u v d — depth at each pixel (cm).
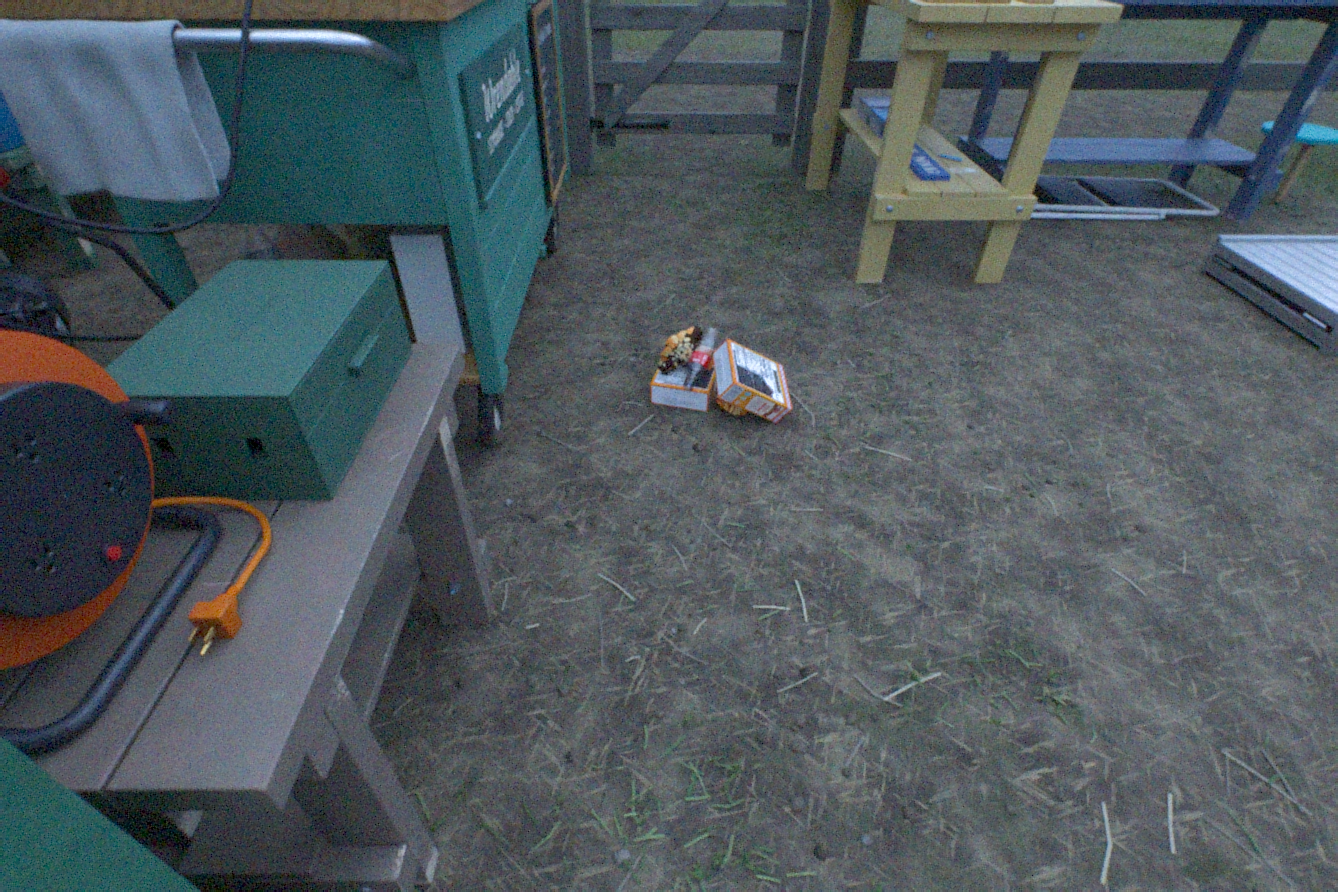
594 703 105.4
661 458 152.0
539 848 89.2
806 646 113.7
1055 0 174.1
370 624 97.9
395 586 103.3
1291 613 119.6
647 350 188.6
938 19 167.2
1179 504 141.3
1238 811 93.4
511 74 140.4
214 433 64.0
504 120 133.9
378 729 101.9
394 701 105.5
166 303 113.3
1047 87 185.3
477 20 117.2
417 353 92.7
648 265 232.8
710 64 288.2
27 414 45.6
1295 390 174.9
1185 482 146.7
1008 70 284.0
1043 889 85.8
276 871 72.9
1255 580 125.5
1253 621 118.3
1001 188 202.3
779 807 93.4
